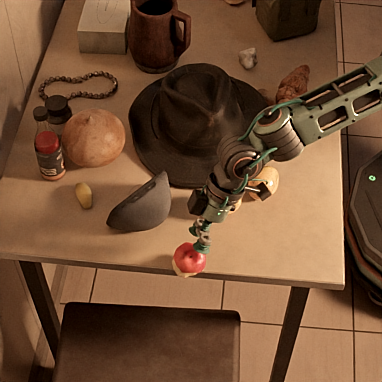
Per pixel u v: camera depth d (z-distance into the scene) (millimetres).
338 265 1392
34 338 1952
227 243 1424
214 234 1437
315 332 2122
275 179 1465
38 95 1682
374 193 2129
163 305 2179
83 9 1773
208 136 1496
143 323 1624
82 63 1753
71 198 1492
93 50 1767
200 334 1608
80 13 1876
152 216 1398
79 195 1461
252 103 1645
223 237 1433
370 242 2018
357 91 1181
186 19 1597
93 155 1471
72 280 2231
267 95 1685
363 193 2129
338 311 2166
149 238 1430
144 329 1615
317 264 1393
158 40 1642
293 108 1205
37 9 1720
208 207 1272
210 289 2215
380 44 2946
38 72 1734
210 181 1252
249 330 2126
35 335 1961
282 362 1780
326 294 2204
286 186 1515
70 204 1482
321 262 1396
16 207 1476
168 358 1570
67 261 1405
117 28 1726
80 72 1732
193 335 1606
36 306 1683
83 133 1469
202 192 1271
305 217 1464
